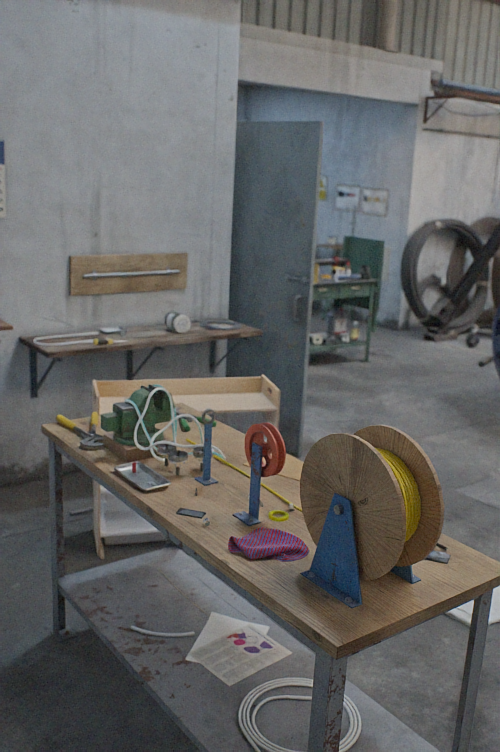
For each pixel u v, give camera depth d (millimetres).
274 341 4934
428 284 9262
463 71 9273
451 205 9310
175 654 2515
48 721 2513
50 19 3873
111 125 4203
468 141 9228
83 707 2589
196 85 4454
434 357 7994
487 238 9872
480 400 6501
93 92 4099
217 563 1902
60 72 3968
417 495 1720
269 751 2098
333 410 6027
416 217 8992
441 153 8995
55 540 2854
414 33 8630
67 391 4421
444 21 8900
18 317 4144
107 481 2377
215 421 2851
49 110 3981
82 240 4261
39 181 4039
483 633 1952
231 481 2369
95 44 4043
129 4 4100
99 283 4363
